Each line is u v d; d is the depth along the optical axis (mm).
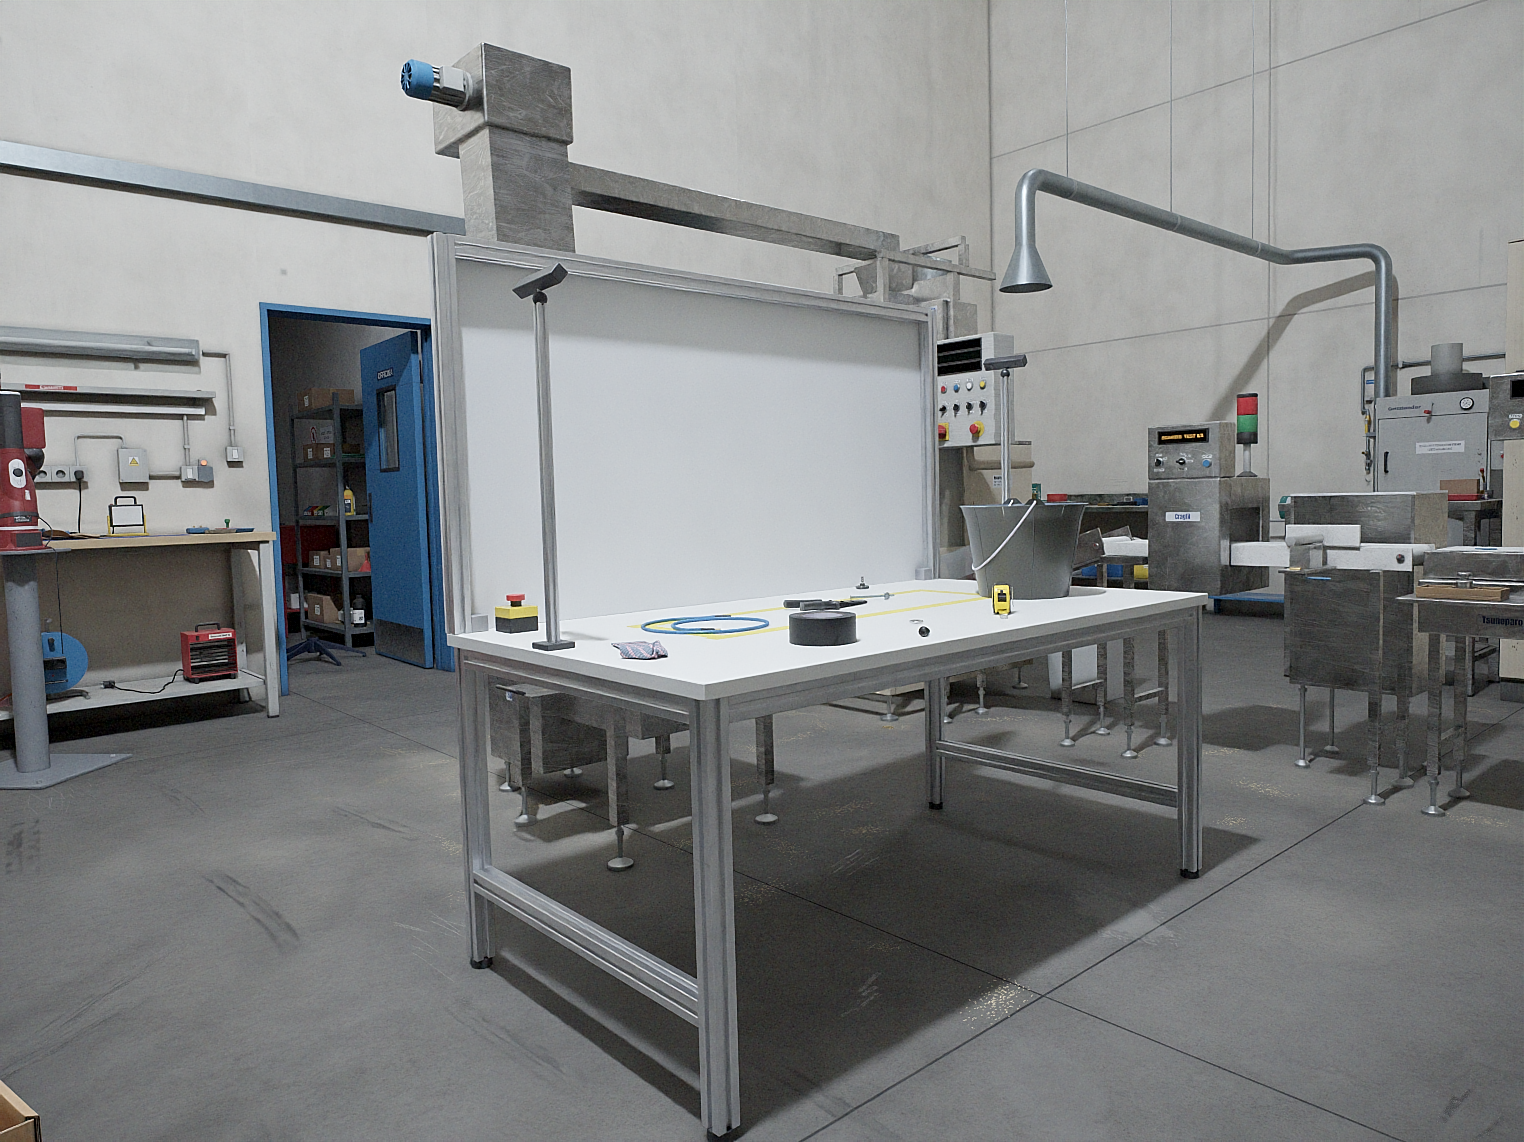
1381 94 7051
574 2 6553
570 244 3559
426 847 3011
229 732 4639
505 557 2280
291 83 5446
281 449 9257
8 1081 1825
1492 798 3204
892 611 2377
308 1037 1949
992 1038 1881
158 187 5004
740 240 7521
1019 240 4993
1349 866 2671
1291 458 7642
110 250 4929
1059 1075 1756
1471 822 2986
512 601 2190
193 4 5131
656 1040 1905
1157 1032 1886
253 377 5367
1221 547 3439
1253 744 3942
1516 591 2855
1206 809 3170
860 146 8326
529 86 3448
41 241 4749
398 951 2314
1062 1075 1756
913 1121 1639
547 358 1892
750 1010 2007
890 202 8585
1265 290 7708
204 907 2601
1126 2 8391
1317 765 3628
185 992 2144
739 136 7485
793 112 7830
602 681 1752
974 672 4861
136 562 5041
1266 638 6610
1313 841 2864
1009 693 5052
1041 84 9027
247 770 3955
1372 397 7189
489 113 3356
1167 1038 1865
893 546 3138
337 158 5614
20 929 2494
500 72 3377
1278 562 3379
